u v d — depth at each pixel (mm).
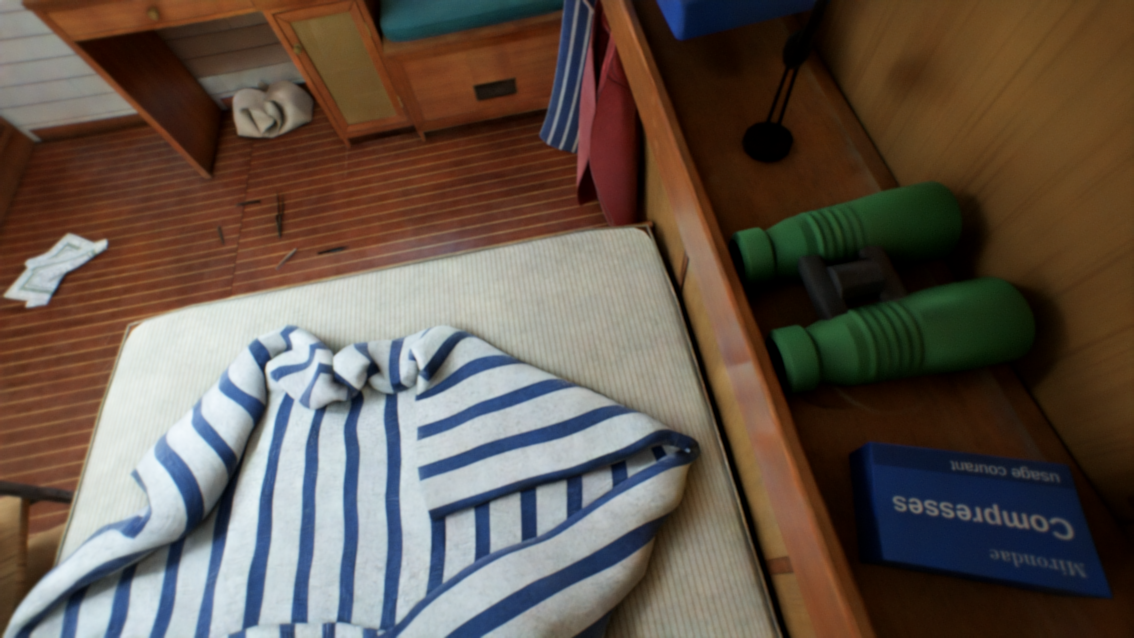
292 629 903
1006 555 264
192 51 2300
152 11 1720
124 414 1188
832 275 329
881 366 306
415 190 2202
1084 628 275
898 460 288
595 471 994
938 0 344
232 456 1053
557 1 1871
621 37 505
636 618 902
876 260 332
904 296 319
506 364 1072
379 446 1058
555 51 2029
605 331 1153
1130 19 248
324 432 1087
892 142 408
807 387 317
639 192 1482
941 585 287
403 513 992
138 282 2129
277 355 1159
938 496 278
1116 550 288
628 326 1155
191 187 2345
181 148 2201
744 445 945
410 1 1929
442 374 1076
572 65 1681
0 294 2167
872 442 294
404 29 1874
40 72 2302
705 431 1044
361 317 1236
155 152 2472
